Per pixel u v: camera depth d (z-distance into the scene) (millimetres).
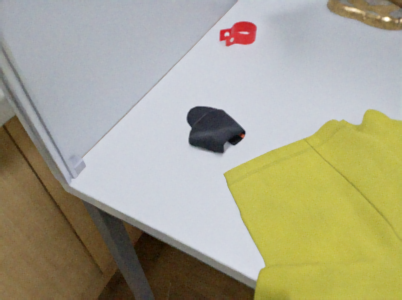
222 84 630
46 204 839
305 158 506
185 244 429
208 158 517
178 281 1288
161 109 593
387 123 532
